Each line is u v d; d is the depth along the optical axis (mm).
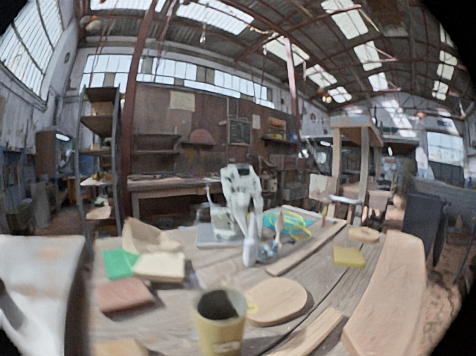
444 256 599
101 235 1481
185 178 2368
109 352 86
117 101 1315
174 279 267
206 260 380
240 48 5581
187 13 3466
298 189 3114
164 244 414
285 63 6539
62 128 2996
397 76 4641
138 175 1975
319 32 4068
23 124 1347
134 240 366
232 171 420
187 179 2261
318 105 10529
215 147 2940
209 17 3790
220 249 437
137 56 1904
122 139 2058
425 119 4622
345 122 698
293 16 3541
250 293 246
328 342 129
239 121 2731
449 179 3264
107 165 3937
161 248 389
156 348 134
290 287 251
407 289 132
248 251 346
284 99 8279
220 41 5091
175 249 413
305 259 368
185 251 416
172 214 2431
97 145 1396
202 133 2739
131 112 2063
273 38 4226
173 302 235
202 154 2822
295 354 103
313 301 225
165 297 244
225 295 151
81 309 199
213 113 2827
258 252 386
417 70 2818
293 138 3870
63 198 2913
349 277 265
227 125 2647
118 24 3025
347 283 248
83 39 2682
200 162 2821
